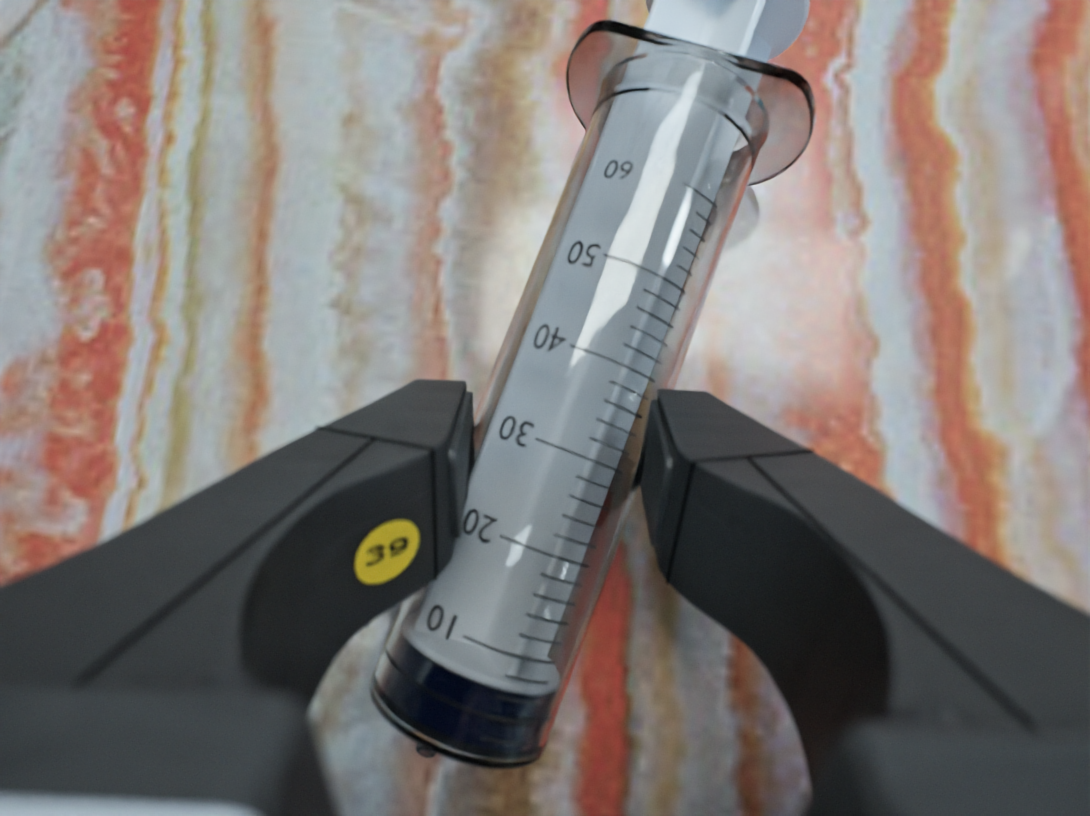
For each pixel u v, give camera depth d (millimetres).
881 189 122
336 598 72
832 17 129
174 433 127
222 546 57
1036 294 117
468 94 133
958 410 115
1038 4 125
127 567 54
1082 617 52
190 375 129
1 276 136
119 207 136
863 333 119
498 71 133
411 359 125
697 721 111
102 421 129
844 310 119
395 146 133
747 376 119
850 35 128
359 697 116
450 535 86
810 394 118
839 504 67
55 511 127
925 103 124
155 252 134
